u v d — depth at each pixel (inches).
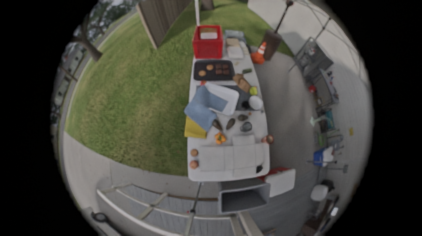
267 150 32.37
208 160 30.24
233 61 43.24
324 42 37.12
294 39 87.51
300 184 50.39
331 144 49.15
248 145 31.59
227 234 40.32
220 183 36.91
